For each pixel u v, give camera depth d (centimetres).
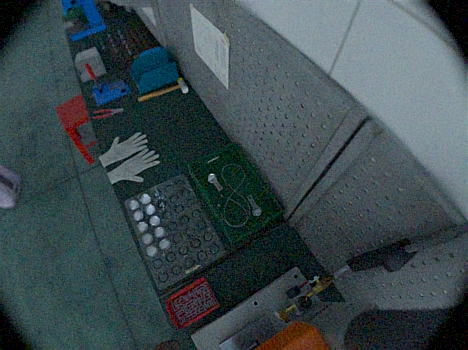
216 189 101.1
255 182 101.0
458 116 29.0
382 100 39.9
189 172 106.4
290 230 94.4
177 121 120.5
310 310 59.6
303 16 46.2
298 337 41.7
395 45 32.9
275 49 53.5
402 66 33.6
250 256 89.4
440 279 39.4
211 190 100.9
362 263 58.3
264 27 55.3
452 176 33.6
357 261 60.0
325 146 55.3
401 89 35.7
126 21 168.9
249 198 97.3
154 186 102.9
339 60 44.1
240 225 93.8
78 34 155.8
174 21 107.3
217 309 80.6
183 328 77.5
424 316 22.6
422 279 48.0
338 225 65.3
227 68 81.9
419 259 43.0
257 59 63.3
